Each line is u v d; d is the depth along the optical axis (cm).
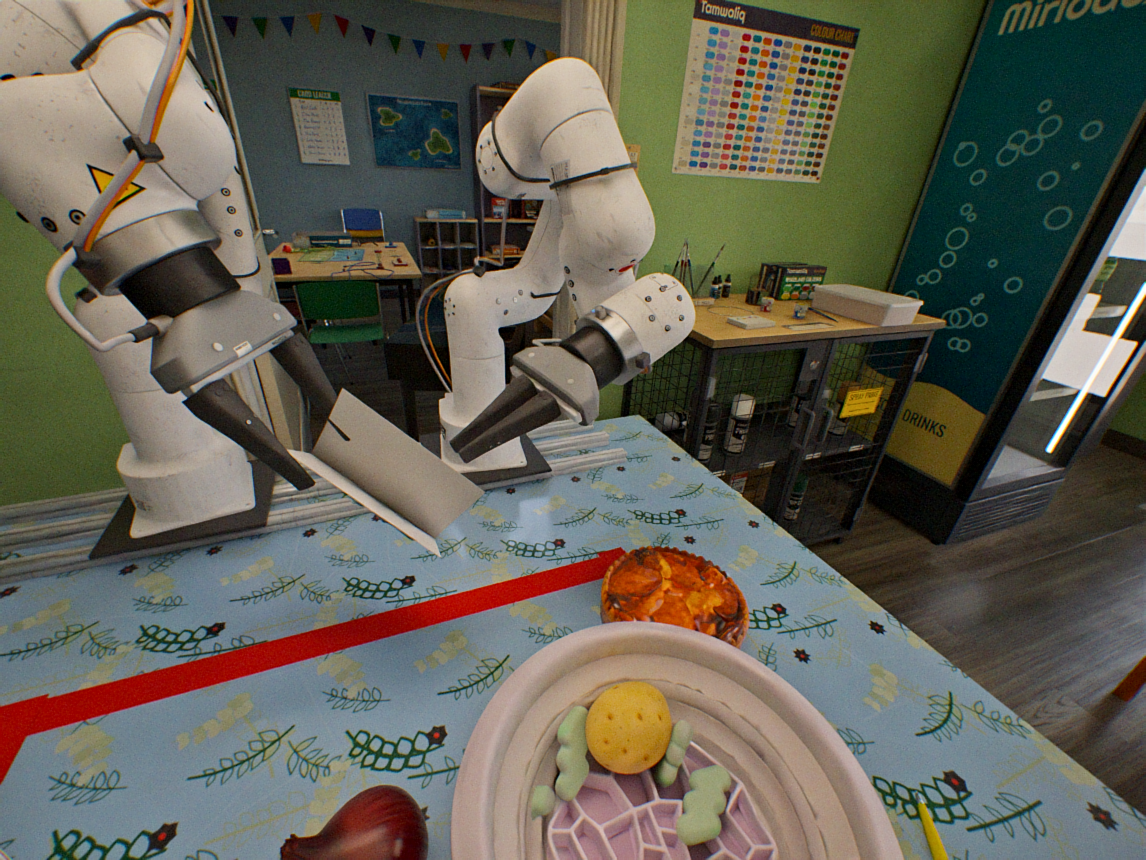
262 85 428.1
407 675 46.2
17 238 104.2
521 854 30.2
